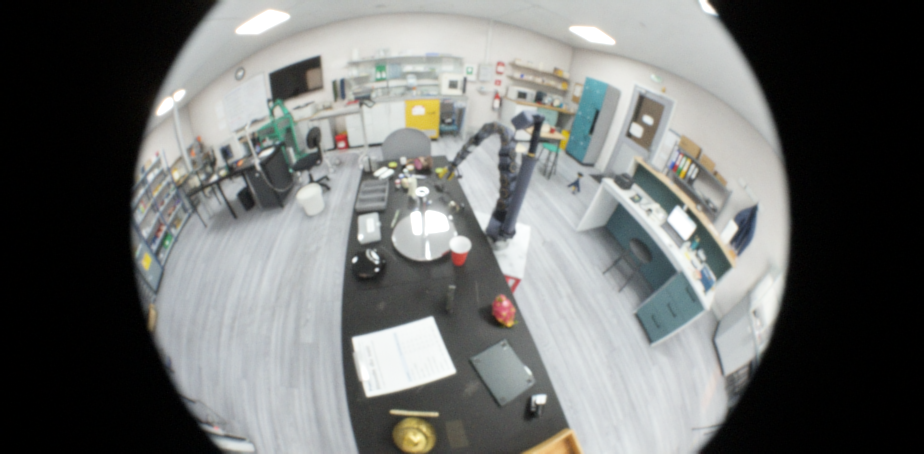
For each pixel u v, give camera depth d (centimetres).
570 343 123.3
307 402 71.3
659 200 144.9
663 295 104.6
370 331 59.6
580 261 183.6
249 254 144.5
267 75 191.4
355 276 74.7
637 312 130.5
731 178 86.5
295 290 132.0
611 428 63.8
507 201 89.6
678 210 111.9
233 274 120.9
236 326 86.7
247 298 110.4
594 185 310.3
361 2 137.2
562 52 321.8
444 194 119.6
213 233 148.3
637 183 170.8
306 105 250.8
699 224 97.5
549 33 266.4
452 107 381.5
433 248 85.7
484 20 256.3
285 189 203.5
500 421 40.9
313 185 200.2
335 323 120.9
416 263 82.9
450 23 252.0
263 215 190.6
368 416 37.9
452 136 398.8
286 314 114.5
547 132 249.4
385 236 92.1
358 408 39.1
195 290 80.4
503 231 90.3
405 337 59.8
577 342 123.4
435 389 48.3
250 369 67.6
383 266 77.1
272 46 154.1
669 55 90.5
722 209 100.6
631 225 186.8
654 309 111.9
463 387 49.4
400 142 178.6
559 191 277.5
